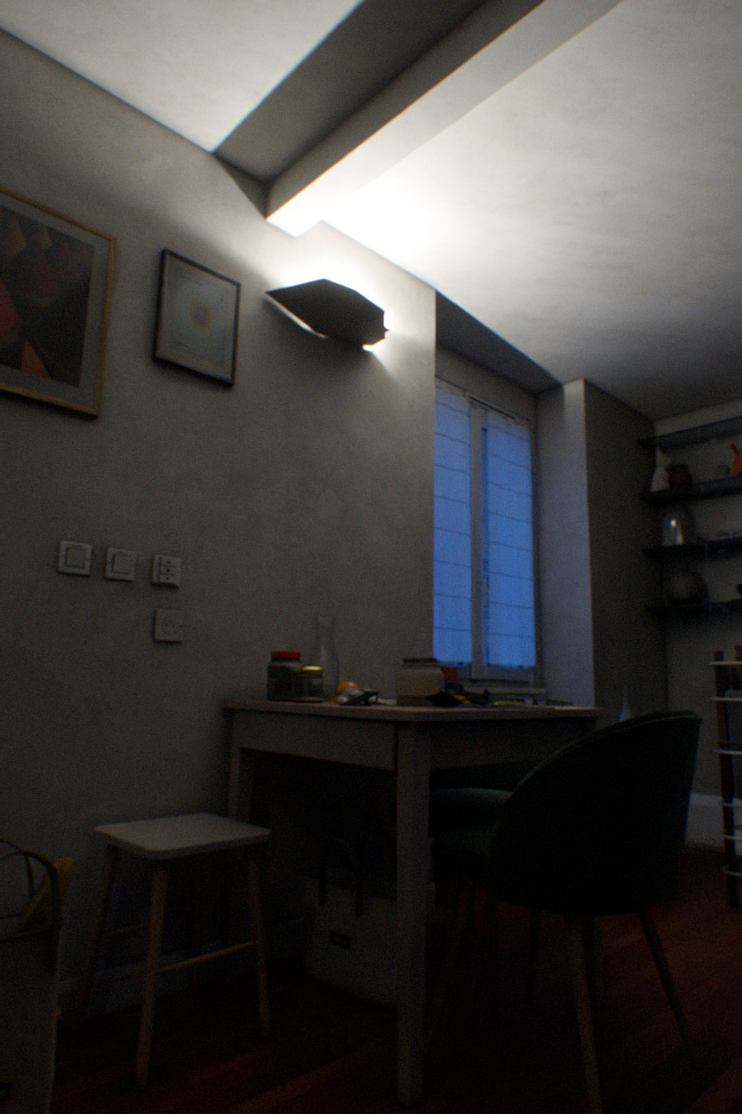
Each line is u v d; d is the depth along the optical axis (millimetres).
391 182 2301
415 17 1720
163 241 2027
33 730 1634
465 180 2284
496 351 3454
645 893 1328
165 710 1870
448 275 2821
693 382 3750
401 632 2537
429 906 2461
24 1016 1016
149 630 1864
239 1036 1570
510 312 3091
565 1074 1437
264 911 2010
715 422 3782
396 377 2676
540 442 3876
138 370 1926
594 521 3637
